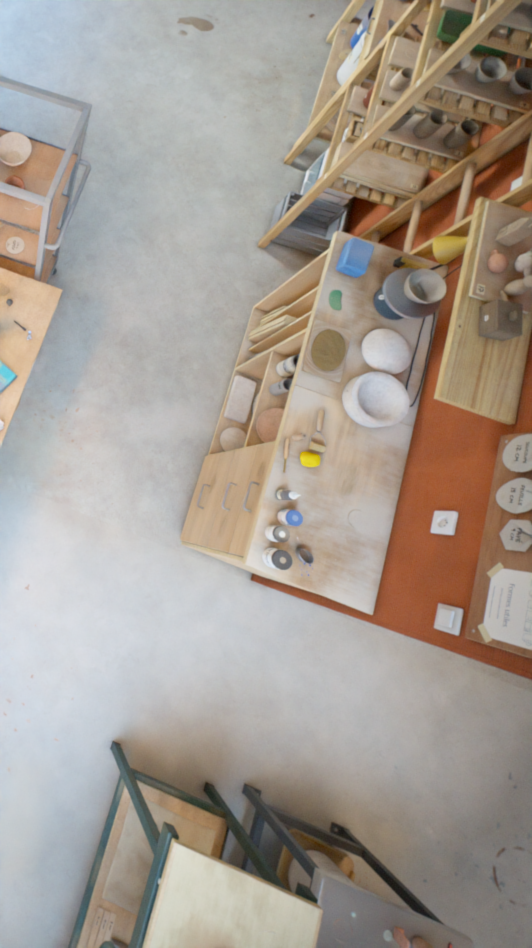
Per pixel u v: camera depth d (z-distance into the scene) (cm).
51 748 247.3
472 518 153.5
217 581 263.8
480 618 138.2
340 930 178.5
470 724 246.8
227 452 240.3
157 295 301.1
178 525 270.5
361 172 240.4
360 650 255.1
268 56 339.3
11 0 353.7
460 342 157.2
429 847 235.5
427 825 237.5
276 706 250.0
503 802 239.2
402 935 174.8
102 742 247.6
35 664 256.1
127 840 216.9
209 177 318.8
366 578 179.1
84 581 264.8
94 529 270.7
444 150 214.7
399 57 226.0
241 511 203.5
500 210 166.1
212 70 337.5
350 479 187.0
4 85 183.6
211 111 330.1
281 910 161.3
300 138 314.3
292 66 337.2
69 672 255.0
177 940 160.0
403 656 254.2
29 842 238.5
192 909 161.8
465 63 187.3
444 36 193.0
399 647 255.2
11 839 238.9
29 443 282.0
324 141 306.5
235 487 217.3
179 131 327.0
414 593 163.6
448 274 200.2
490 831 236.6
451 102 188.9
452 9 198.0
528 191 166.6
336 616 259.0
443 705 248.9
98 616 260.8
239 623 258.9
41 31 347.1
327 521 183.7
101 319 298.2
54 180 172.7
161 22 347.2
